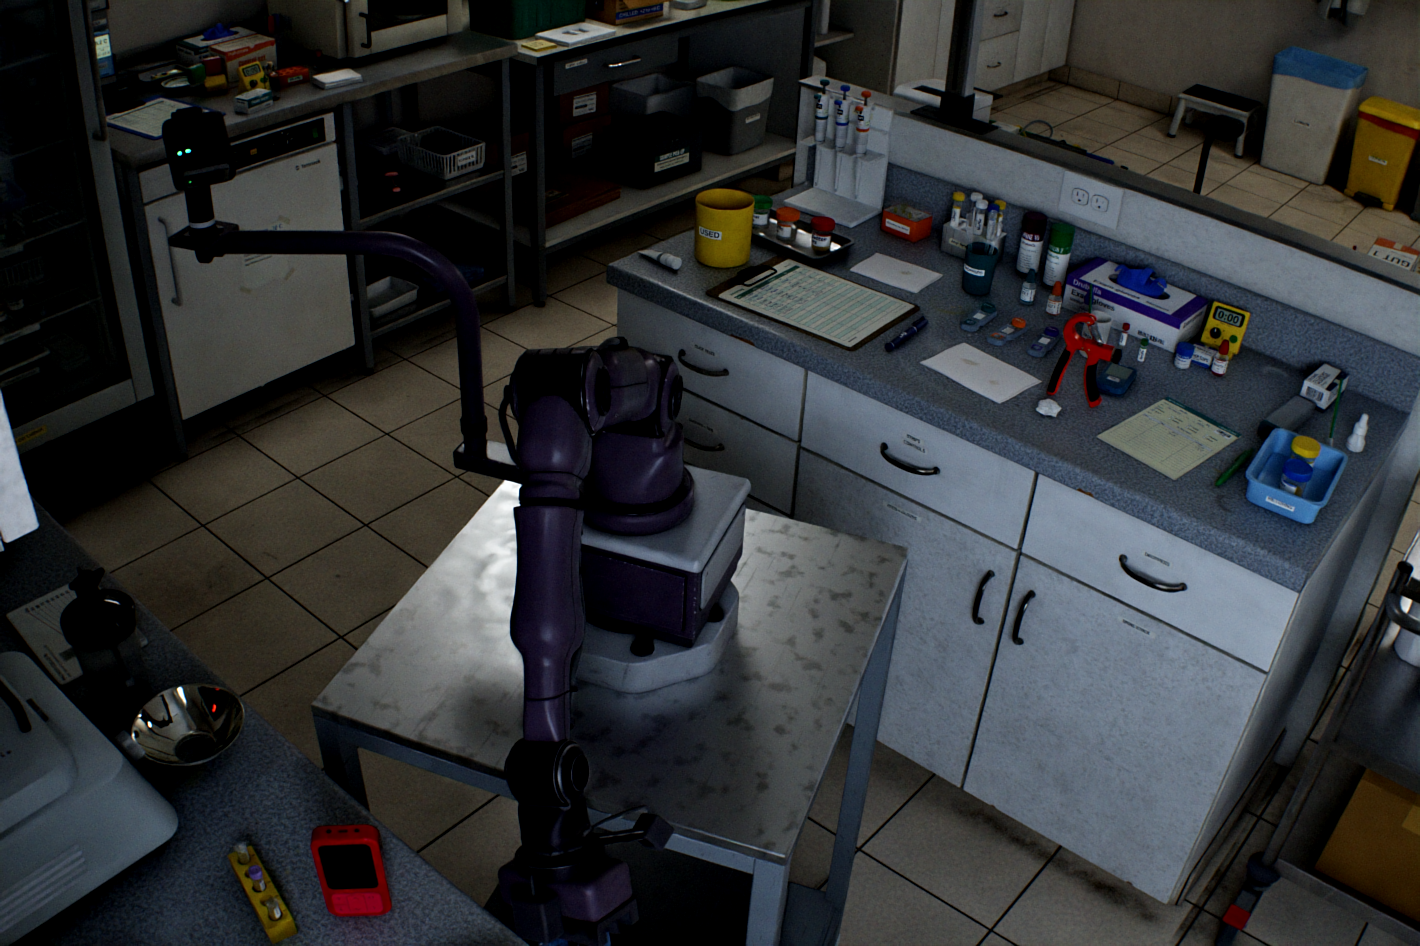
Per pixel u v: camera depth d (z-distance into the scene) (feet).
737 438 7.896
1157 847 6.995
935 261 8.181
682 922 6.168
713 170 15.374
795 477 7.730
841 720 4.581
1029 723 7.271
